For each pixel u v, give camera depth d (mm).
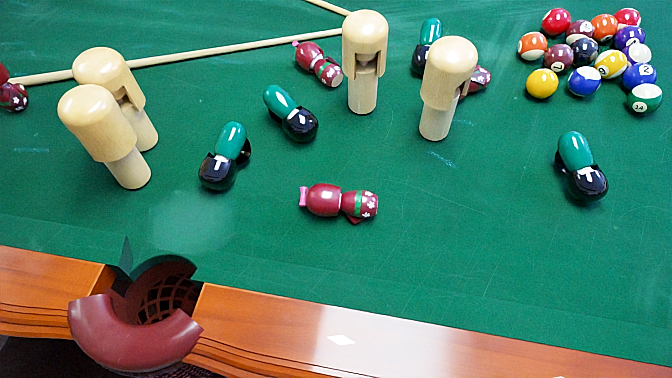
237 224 717
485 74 837
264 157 791
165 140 813
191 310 631
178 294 1333
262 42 940
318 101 864
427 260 681
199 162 785
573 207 730
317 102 863
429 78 684
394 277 666
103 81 641
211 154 744
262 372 566
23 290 616
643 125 825
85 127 601
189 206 736
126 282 1288
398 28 983
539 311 596
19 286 619
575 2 1030
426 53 854
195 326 582
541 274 667
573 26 909
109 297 617
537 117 838
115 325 585
